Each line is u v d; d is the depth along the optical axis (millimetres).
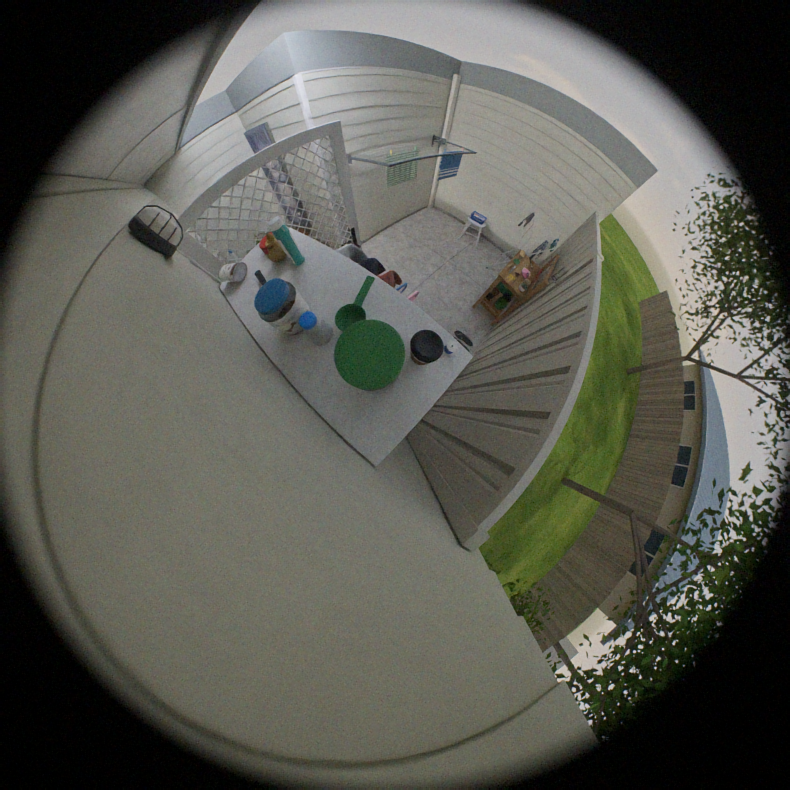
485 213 1812
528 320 1111
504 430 606
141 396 61
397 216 2160
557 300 781
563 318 632
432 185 1770
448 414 1377
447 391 2019
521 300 1466
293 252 416
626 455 1925
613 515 1415
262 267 488
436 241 2281
